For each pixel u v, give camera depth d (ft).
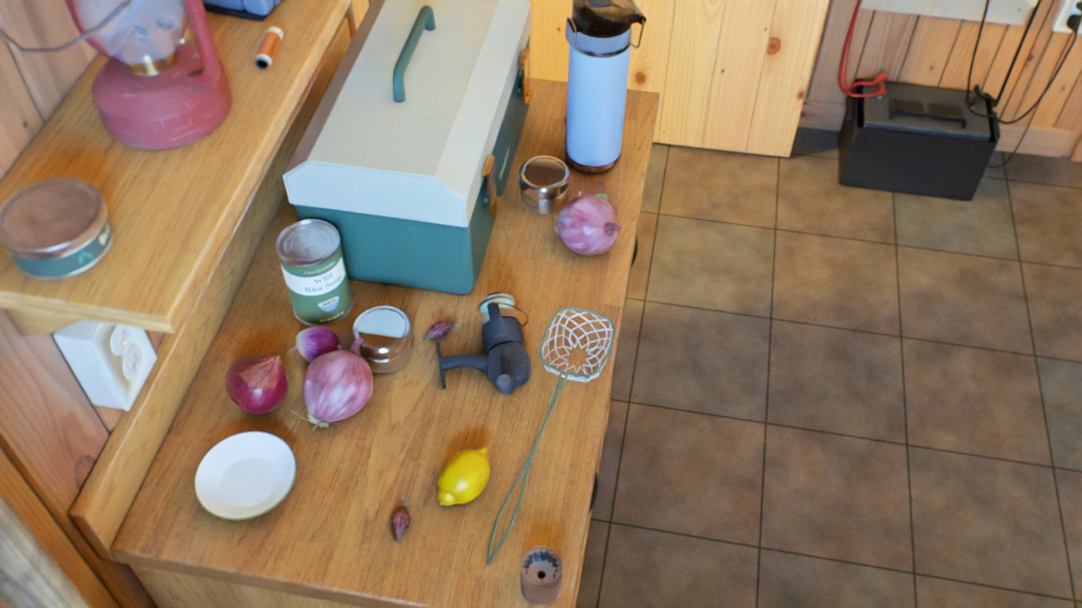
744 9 8.083
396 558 3.466
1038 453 7.182
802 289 8.174
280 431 3.797
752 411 7.415
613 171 4.714
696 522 6.838
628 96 5.069
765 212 8.739
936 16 8.406
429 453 3.734
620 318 4.153
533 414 3.844
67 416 3.253
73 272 2.517
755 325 7.935
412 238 4.007
